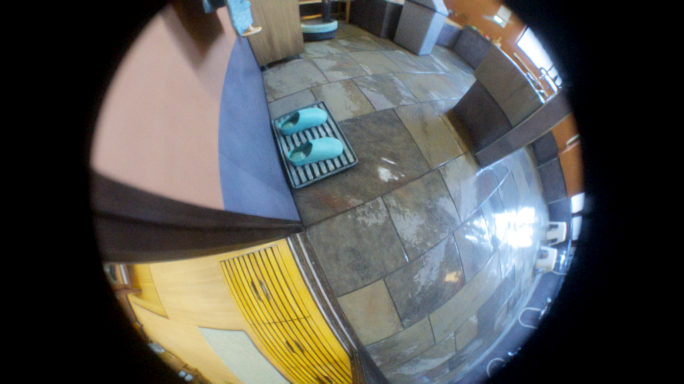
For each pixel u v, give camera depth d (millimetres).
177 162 99
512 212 643
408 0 558
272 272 584
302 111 672
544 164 632
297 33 729
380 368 397
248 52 584
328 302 546
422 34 824
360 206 671
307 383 344
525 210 639
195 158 133
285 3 450
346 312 535
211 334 403
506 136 462
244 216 211
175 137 98
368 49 1059
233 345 407
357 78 906
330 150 644
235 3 76
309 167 714
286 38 739
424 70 1002
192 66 118
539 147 724
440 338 438
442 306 515
